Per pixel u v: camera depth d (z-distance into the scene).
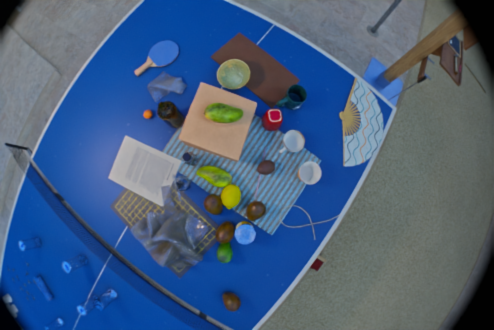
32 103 1.689
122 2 1.942
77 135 1.037
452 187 1.770
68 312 0.946
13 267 0.960
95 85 1.061
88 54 1.884
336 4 1.937
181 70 1.064
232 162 1.022
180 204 1.008
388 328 1.642
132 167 1.023
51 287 0.959
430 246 1.718
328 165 1.026
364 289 1.693
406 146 1.805
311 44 1.079
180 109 1.047
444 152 1.803
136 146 1.031
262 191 1.011
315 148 1.032
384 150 1.801
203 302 0.969
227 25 1.088
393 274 1.701
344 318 1.668
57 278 0.966
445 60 0.944
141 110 1.047
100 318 0.950
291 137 1.023
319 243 0.995
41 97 1.744
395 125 1.822
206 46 1.076
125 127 1.040
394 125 1.822
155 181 1.016
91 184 1.016
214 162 1.022
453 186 1.771
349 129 1.041
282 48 1.076
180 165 1.021
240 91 1.054
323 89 1.057
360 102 1.049
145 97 1.053
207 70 1.064
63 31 1.924
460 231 1.724
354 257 1.722
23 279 0.955
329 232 0.999
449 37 0.868
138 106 1.049
